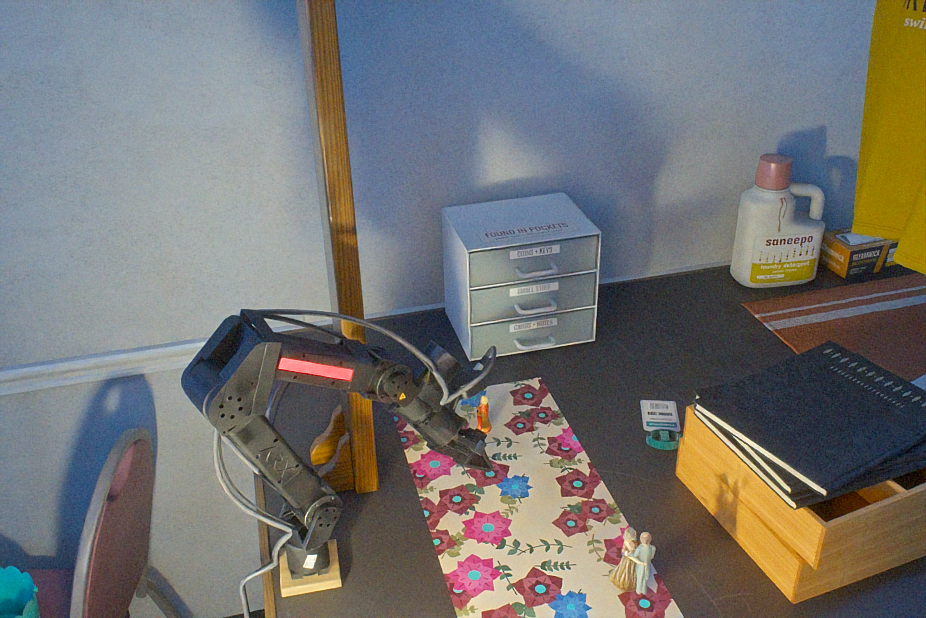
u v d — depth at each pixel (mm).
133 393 1973
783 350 1850
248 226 1856
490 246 1723
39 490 2030
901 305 1986
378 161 1858
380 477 1541
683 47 1907
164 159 1752
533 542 1401
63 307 1843
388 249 1959
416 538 1416
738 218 2048
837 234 2142
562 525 1431
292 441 1633
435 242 1979
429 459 1578
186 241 1840
